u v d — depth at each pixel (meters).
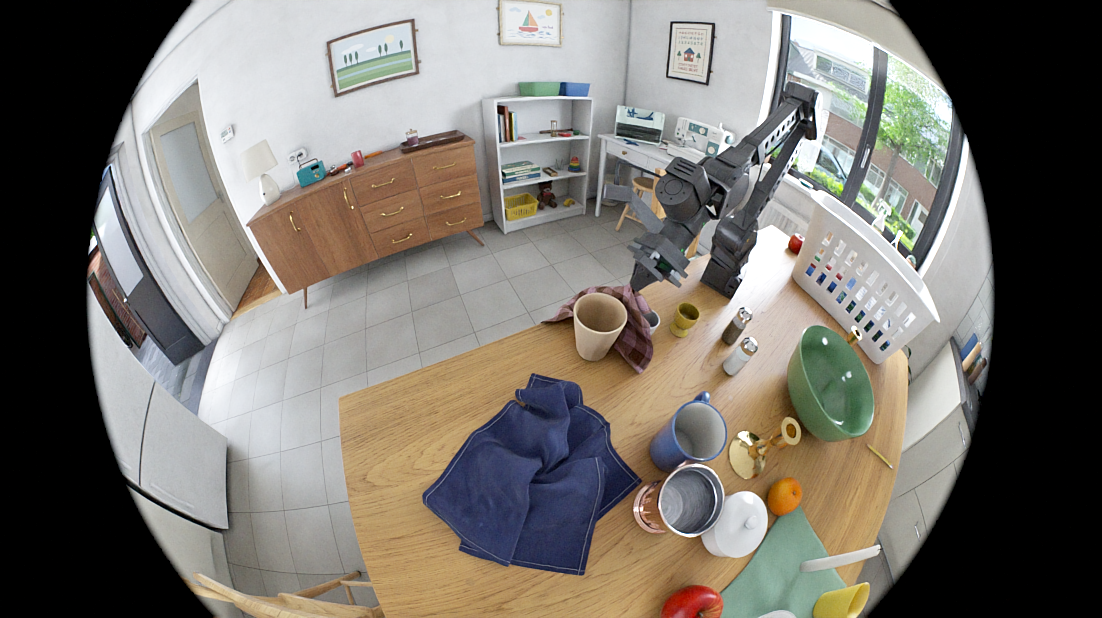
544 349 0.473
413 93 1.364
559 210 2.270
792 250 0.727
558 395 0.356
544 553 0.240
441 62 1.299
